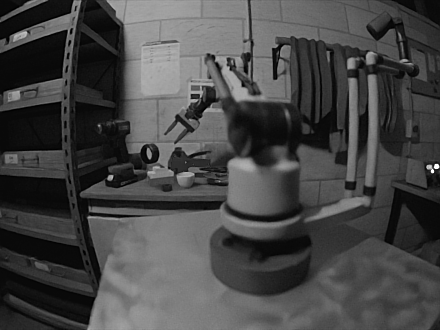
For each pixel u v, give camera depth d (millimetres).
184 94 1061
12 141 1021
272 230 243
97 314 181
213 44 1036
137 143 1078
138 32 1004
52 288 840
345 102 906
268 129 249
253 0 1013
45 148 959
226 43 1039
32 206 796
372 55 273
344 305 197
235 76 376
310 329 172
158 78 1040
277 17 1032
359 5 1036
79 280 751
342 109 921
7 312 709
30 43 630
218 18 1020
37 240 978
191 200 647
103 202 658
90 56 973
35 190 1072
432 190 881
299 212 269
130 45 1010
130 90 1042
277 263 242
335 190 1167
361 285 225
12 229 656
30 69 936
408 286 192
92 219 645
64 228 697
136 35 1005
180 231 423
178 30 1016
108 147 1070
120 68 1025
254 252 257
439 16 1693
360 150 1147
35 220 687
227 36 1034
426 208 1248
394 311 161
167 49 1023
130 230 413
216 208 679
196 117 815
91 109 1030
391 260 262
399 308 162
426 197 861
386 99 925
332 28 1050
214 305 222
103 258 664
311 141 1125
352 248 322
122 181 721
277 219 251
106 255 663
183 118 811
